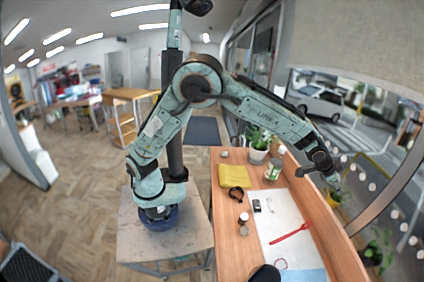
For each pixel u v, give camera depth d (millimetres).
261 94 184
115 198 1217
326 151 221
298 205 486
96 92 2442
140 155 261
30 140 775
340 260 210
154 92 1724
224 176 593
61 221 685
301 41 629
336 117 5170
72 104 1911
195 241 399
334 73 433
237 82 168
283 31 735
